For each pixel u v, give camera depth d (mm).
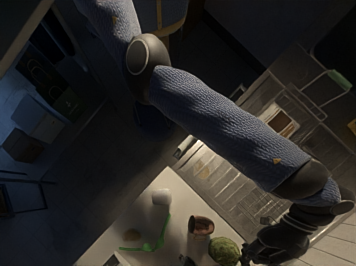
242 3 1004
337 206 220
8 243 1665
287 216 287
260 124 215
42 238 1617
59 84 1074
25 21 576
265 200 556
